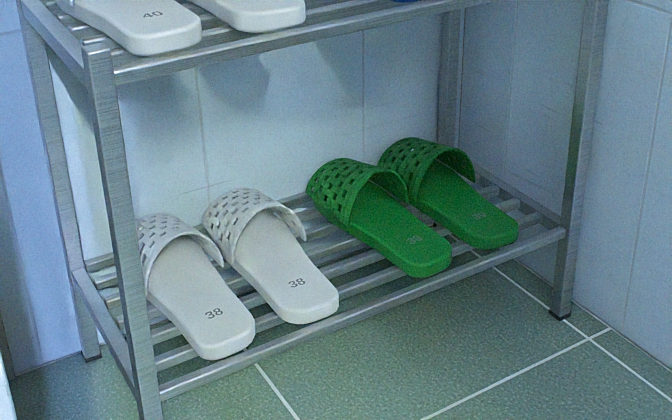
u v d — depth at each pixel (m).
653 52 0.958
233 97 1.085
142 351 0.796
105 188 0.723
